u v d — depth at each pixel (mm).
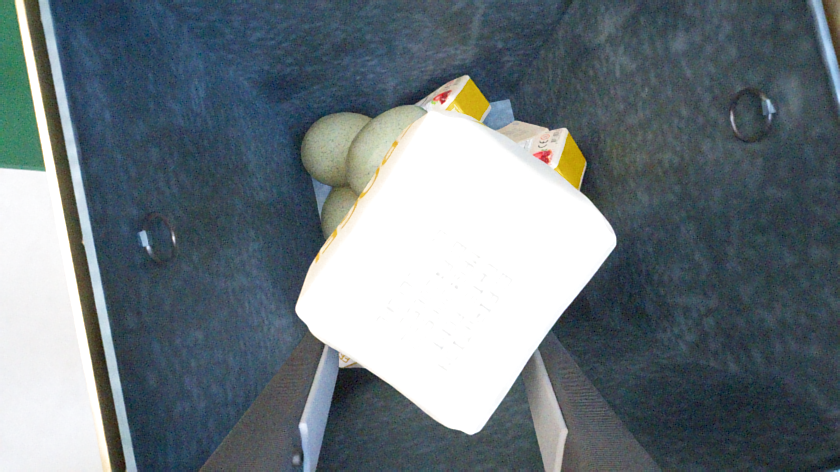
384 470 277
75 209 199
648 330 376
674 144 311
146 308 223
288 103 439
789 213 245
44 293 506
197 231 278
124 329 206
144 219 230
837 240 225
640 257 367
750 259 273
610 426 85
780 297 260
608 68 359
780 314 262
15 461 497
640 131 339
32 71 193
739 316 288
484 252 84
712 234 296
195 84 314
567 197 83
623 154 362
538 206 83
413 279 85
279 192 417
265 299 345
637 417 276
